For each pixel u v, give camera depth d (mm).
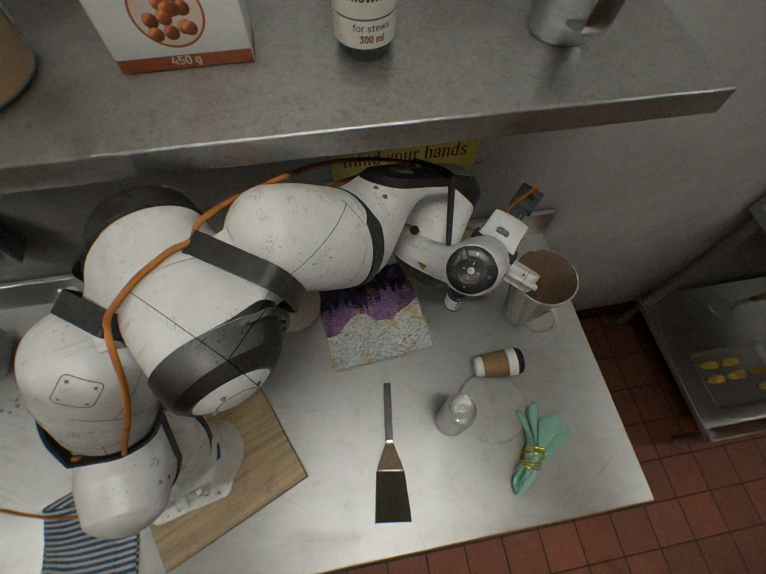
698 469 1714
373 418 912
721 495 1670
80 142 358
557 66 422
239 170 766
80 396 323
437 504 837
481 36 443
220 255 328
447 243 604
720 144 956
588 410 931
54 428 354
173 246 317
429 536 811
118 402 353
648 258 1485
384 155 793
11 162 346
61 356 318
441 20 454
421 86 402
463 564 1542
